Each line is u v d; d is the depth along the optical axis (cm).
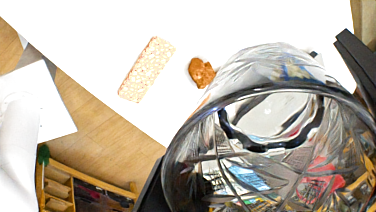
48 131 54.9
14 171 33.0
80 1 29.8
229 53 44.6
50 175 130.1
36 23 28.8
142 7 33.9
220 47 43.1
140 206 8.7
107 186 161.1
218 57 44.3
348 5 47.8
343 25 51.3
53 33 30.8
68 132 57.5
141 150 173.7
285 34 46.5
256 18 41.8
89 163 163.5
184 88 45.8
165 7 35.1
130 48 37.2
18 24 27.5
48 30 30.2
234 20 40.6
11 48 97.2
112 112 145.0
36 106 48.5
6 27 89.9
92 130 147.4
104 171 173.8
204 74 41.6
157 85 43.3
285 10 42.8
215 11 38.4
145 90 41.2
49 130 54.9
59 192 122.6
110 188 162.2
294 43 48.9
